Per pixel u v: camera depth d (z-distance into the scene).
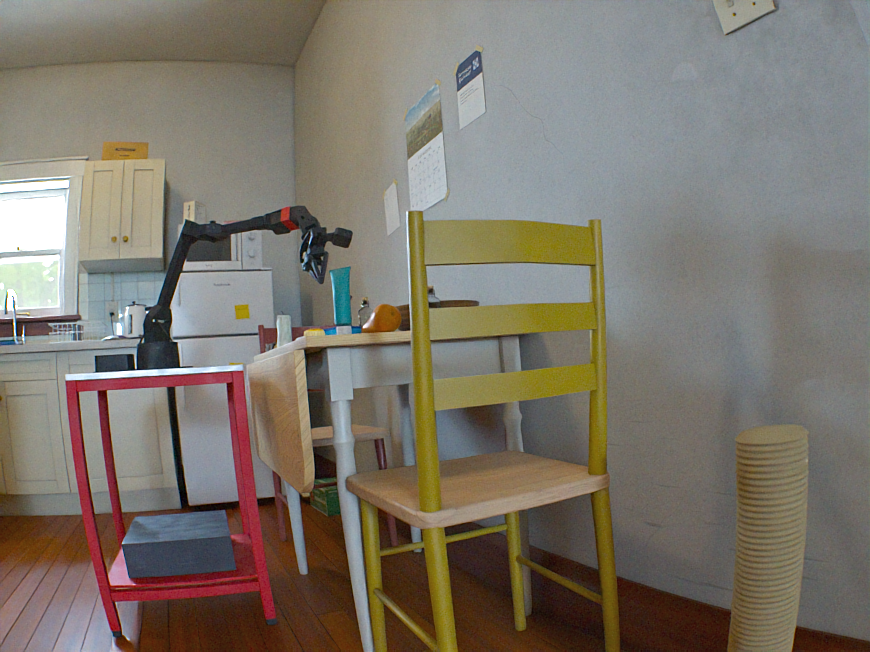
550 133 1.240
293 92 3.692
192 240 1.486
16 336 2.643
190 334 2.660
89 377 1.180
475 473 1.043
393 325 1.213
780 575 0.529
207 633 1.213
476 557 1.604
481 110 1.498
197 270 2.756
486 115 1.480
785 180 0.730
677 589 0.940
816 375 0.703
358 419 2.601
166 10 2.714
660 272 0.981
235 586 1.272
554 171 1.238
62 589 1.367
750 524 0.561
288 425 1.162
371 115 2.285
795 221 0.723
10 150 2.728
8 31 2.347
